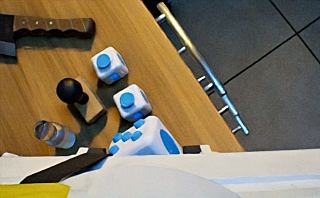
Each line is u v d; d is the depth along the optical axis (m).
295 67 1.301
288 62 1.310
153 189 0.102
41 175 0.159
